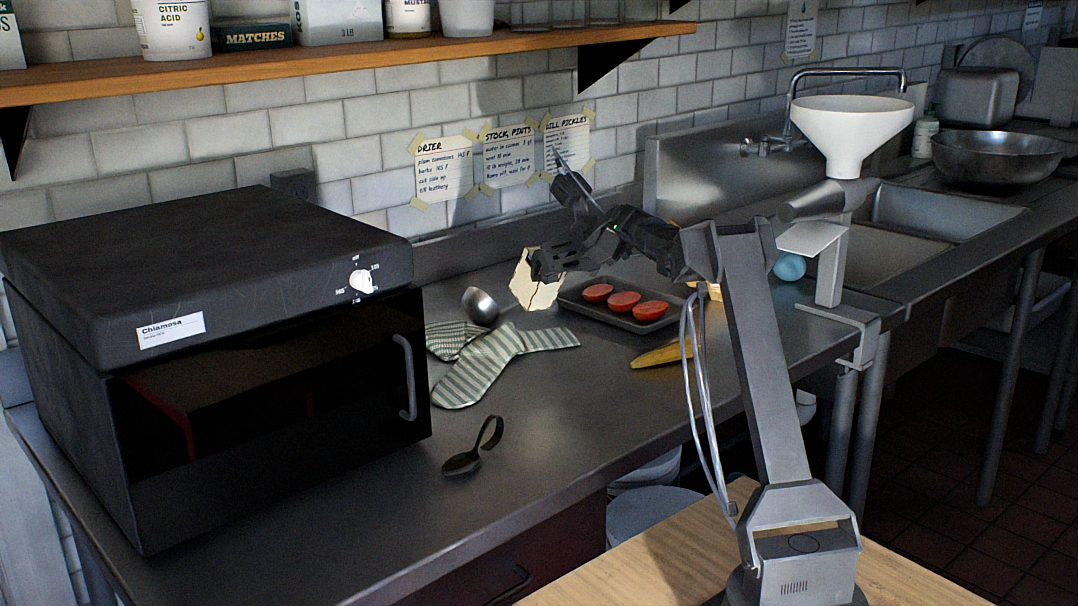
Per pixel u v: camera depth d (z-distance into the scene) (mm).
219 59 1282
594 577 930
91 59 1330
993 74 2770
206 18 1293
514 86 1898
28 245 1114
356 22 1499
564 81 1991
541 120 1978
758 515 749
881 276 2155
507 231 1924
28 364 1222
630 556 961
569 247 1253
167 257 1053
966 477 2700
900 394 3217
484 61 1827
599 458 1167
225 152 1514
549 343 1508
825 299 1604
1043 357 2909
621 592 907
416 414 1130
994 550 2368
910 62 3036
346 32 1491
